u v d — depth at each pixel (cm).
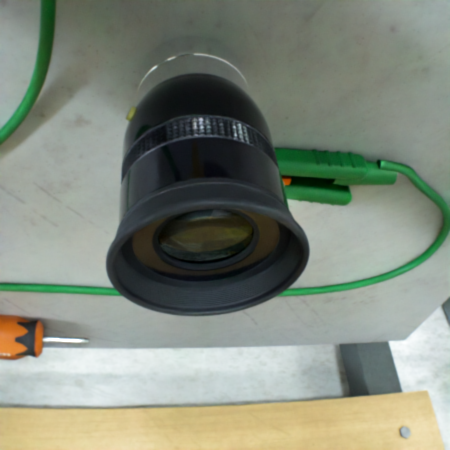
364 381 48.5
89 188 28.3
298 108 25.3
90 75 22.3
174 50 20.7
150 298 18.8
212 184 15.1
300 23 21.4
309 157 27.0
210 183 15.2
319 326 46.2
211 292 19.9
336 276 39.2
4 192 27.7
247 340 46.9
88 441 38.6
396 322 47.8
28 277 34.7
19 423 38.2
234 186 15.2
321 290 39.7
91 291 36.1
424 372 56.9
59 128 24.6
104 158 26.6
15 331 37.3
